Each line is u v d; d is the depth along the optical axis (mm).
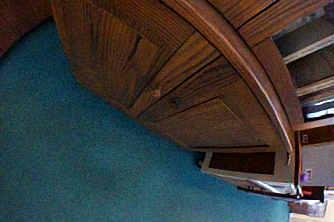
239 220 1091
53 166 463
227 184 1089
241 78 205
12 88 384
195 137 573
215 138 490
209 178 983
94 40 267
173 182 809
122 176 653
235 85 224
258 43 190
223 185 1056
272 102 208
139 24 196
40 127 467
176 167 850
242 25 180
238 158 627
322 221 1580
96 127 646
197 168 942
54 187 432
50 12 457
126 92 461
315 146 343
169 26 176
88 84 559
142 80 356
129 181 665
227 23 183
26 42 445
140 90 412
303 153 399
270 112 224
